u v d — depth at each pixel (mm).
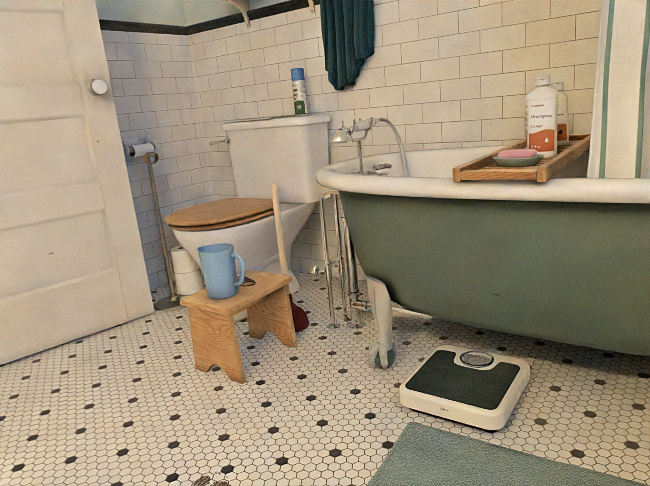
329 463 1177
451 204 1233
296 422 1343
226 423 1368
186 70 2592
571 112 1694
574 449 1146
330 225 2380
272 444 1264
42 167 1837
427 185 1196
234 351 1537
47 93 1807
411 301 1441
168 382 1611
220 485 1141
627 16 955
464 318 1341
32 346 1882
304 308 2096
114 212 2012
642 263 1039
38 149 1821
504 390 1274
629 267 1055
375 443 1230
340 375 1553
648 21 930
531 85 1741
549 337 1227
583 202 1061
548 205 1102
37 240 1857
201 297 1600
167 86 2505
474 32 1801
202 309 1548
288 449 1239
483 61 1809
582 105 1671
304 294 2252
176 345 1869
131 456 1271
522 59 1736
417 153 1831
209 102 2614
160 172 2507
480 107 1856
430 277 1348
